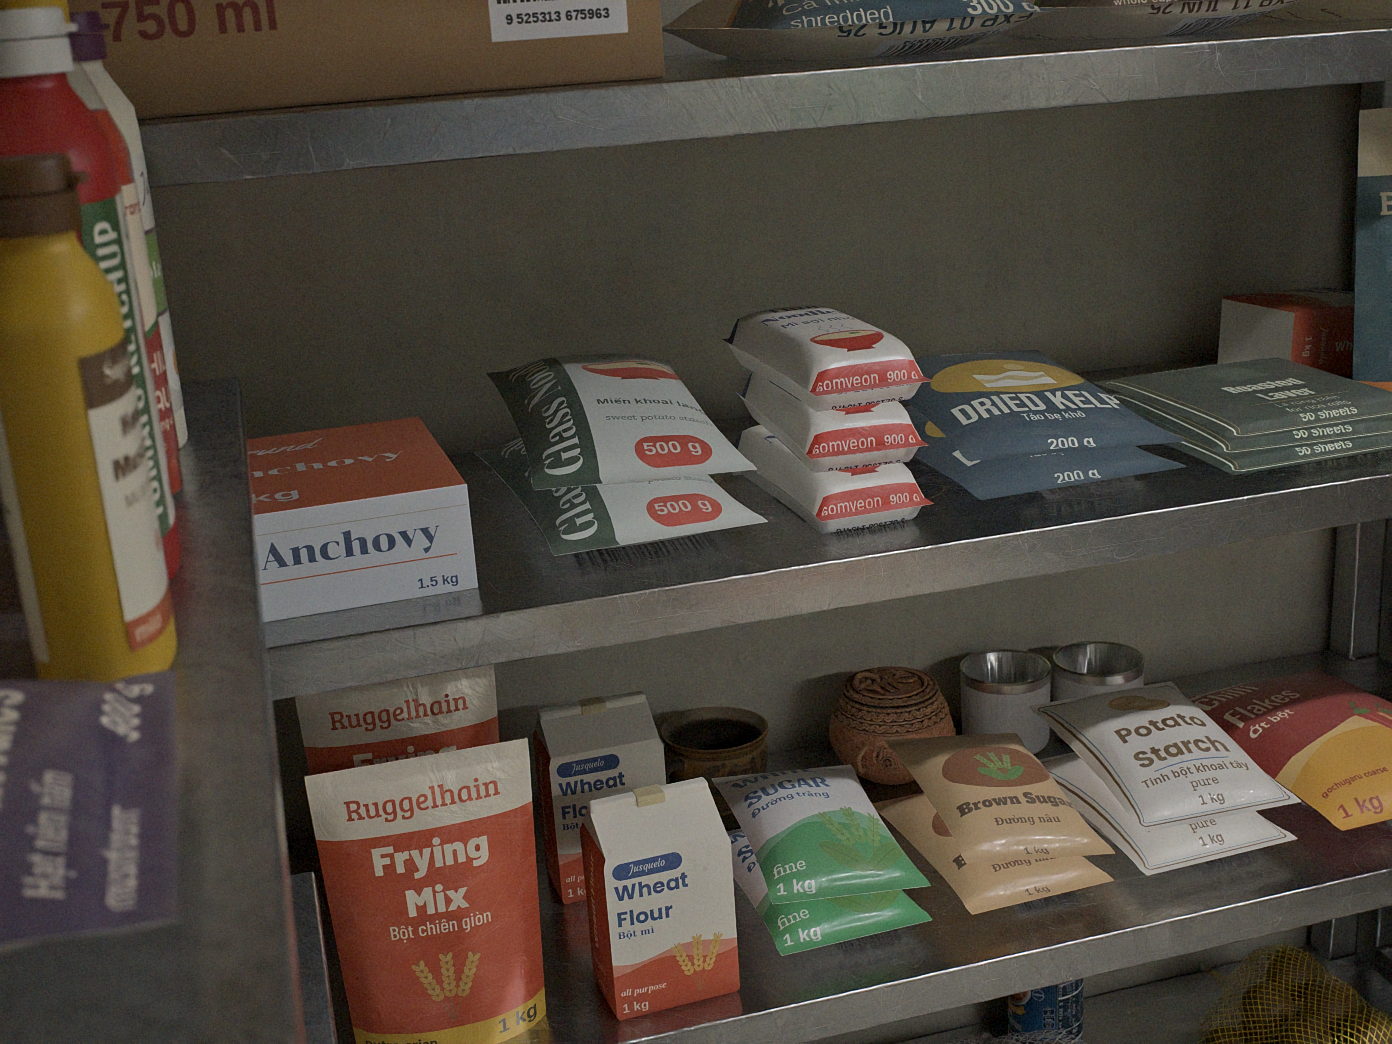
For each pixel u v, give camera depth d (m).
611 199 1.606
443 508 1.222
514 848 1.306
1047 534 1.301
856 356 1.273
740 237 1.652
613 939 1.329
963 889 1.472
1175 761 1.527
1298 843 1.555
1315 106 1.788
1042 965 1.421
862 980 1.389
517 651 1.206
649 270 1.636
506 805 1.298
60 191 0.536
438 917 1.288
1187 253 1.795
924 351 1.742
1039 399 1.410
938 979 1.394
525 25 1.129
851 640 1.816
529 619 1.202
